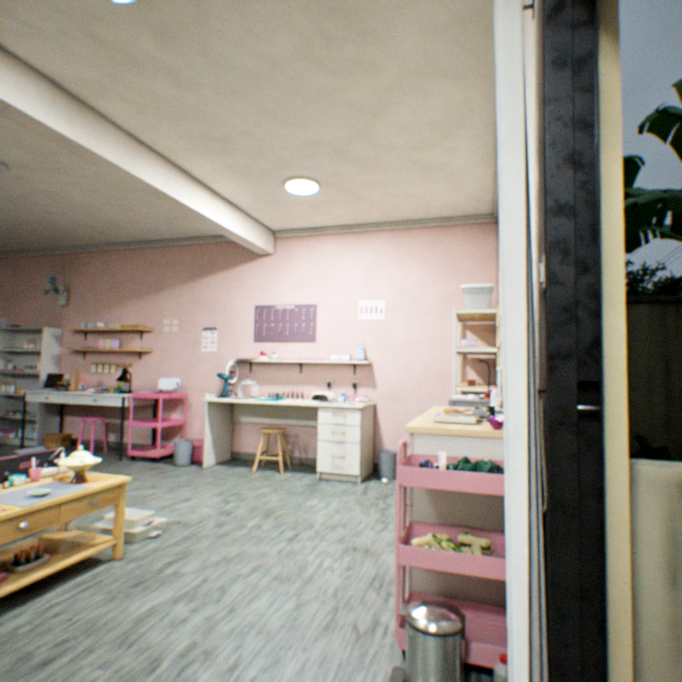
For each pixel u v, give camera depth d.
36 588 2.215
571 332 0.999
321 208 4.663
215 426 5.126
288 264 5.417
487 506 1.925
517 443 1.034
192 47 2.359
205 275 5.752
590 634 0.956
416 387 4.865
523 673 0.975
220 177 3.958
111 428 6.022
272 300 5.447
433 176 3.846
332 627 1.933
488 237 4.751
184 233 5.633
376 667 1.678
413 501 2.017
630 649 0.964
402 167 3.690
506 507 1.351
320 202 4.497
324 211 4.749
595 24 1.028
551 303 1.015
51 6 2.108
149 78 2.620
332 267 5.247
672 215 3.721
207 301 5.716
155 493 3.922
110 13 2.143
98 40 2.322
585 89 1.033
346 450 4.452
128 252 6.140
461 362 4.745
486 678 1.630
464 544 1.814
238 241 4.971
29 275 6.651
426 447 2.017
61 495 2.222
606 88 1.053
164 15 2.148
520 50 1.120
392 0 2.033
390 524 3.253
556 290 1.014
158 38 2.299
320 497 3.907
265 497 3.871
